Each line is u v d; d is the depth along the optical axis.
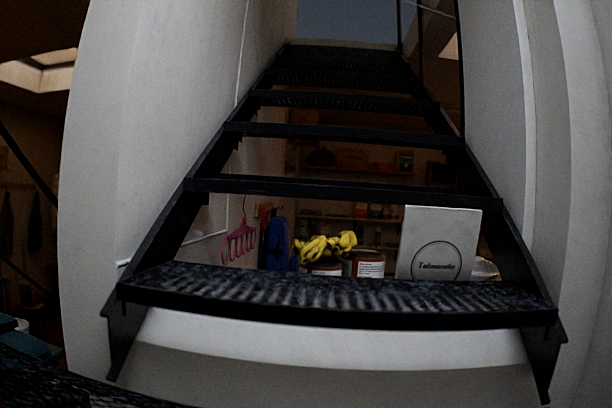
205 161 1.001
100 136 0.643
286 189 0.831
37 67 3.149
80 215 0.646
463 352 0.621
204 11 0.976
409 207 0.738
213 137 1.109
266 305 0.542
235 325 0.687
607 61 0.544
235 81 1.405
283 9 2.377
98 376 0.646
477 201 0.797
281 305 0.541
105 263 0.641
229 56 1.287
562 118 0.601
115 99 0.640
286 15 2.541
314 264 0.832
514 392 0.580
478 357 0.607
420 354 0.626
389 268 4.488
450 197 0.803
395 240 4.483
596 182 0.567
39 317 4.038
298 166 4.407
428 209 0.738
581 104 0.570
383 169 4.282
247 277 0.713
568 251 0.573
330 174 4.546
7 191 3.614
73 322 0.649
